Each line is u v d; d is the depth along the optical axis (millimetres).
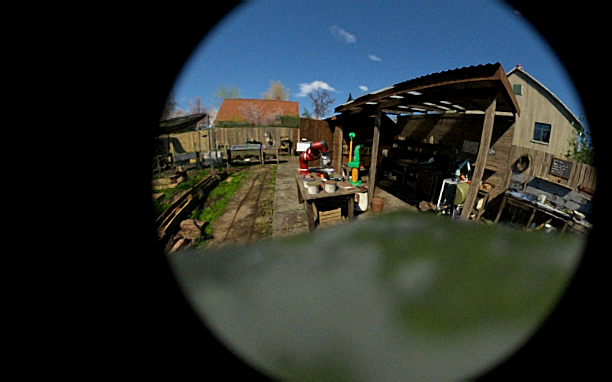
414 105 2930
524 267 73
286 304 69
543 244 87
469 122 3148
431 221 215
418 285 87
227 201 2395
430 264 110
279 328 50
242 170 4663
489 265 90
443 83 1215
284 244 158
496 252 104
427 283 88
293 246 154
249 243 151
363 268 114
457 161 3398
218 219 1788
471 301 63
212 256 103
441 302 68
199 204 1984
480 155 1238
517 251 95
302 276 101
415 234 175
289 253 137
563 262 53
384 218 253
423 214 256
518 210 2419
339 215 2103
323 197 1647
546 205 1709
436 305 67
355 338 51
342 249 149
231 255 115
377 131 2665
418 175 4022
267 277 93
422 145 4488
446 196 1955
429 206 3477
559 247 71
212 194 2503
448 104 2744
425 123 4283
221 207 2105
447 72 1132
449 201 1883
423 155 4499
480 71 898
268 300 69
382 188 4444
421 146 4526
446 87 1505
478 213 2629
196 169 4002
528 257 81
